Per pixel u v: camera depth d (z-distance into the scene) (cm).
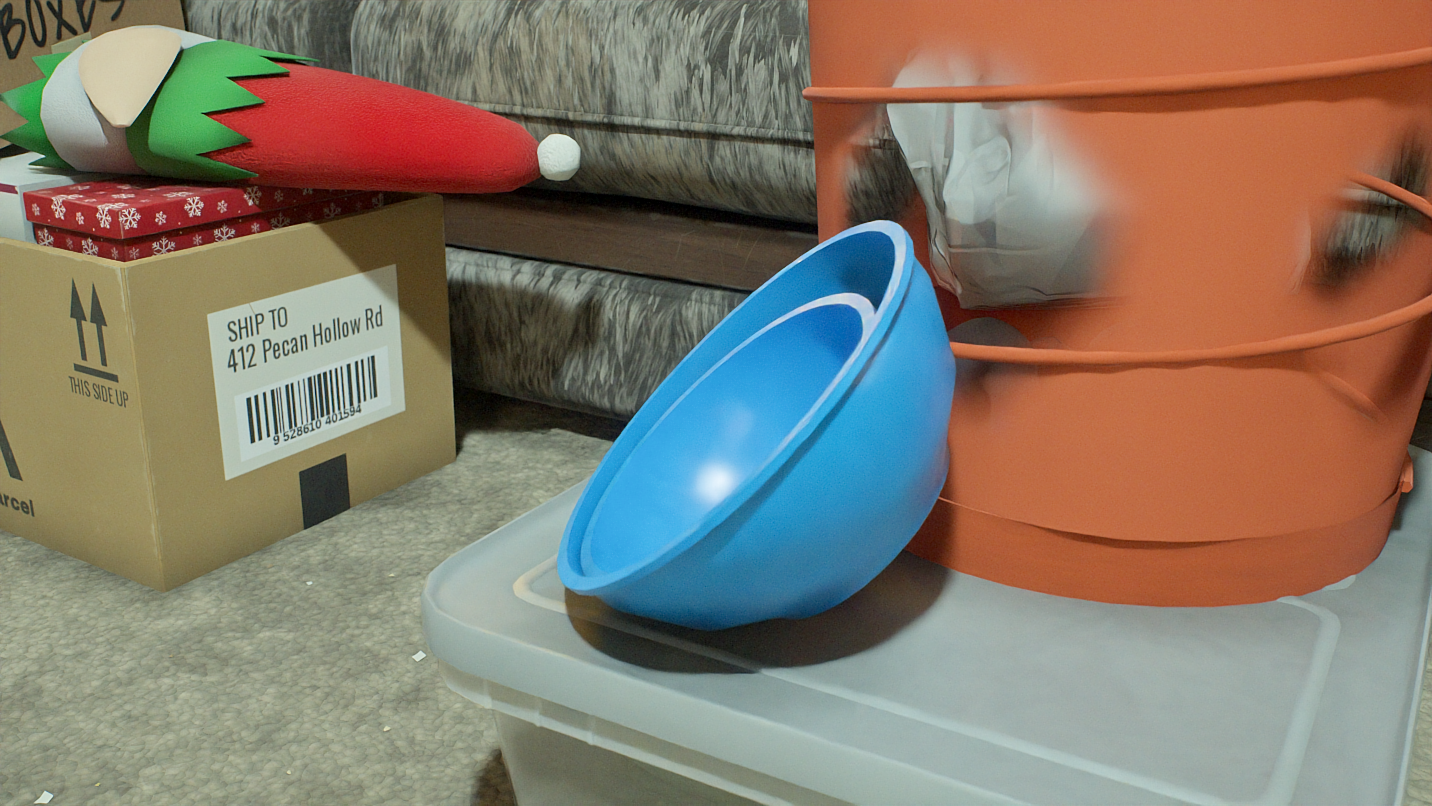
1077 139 55.4
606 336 117.1
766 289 67.4
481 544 66.7
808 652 58.2
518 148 97.9
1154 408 58.6
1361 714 54.2
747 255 110.4
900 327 52.4
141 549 95.0
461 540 103.8
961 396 71.9
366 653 87.7
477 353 124.6
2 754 76.5
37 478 99.6
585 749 77.8
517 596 62.6
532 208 119.8
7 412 99.3
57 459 97.5
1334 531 63.2
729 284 112.0
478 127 97.2
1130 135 54.7
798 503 50.5
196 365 93.8
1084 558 62.3
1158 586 62.2
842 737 52.2
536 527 69.8
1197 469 59.6
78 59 95.1
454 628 59.1
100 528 97.0
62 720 79.8
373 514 108.1
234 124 94.5
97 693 82.7
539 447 122.3
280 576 97.7
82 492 97.0
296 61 104.9
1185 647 59.1
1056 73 54.7
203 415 95.1
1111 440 59.6
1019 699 54.9
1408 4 52.9
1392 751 51.6
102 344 90.8
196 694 82.8
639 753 56.4
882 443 51.6
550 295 118.7
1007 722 53.3
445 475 115.9
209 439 95.9
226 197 96.4
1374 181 76.1
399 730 79.4
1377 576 65.9
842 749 50.5
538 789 74.2
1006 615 61.6
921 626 60.5
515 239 121.7
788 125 99.3
